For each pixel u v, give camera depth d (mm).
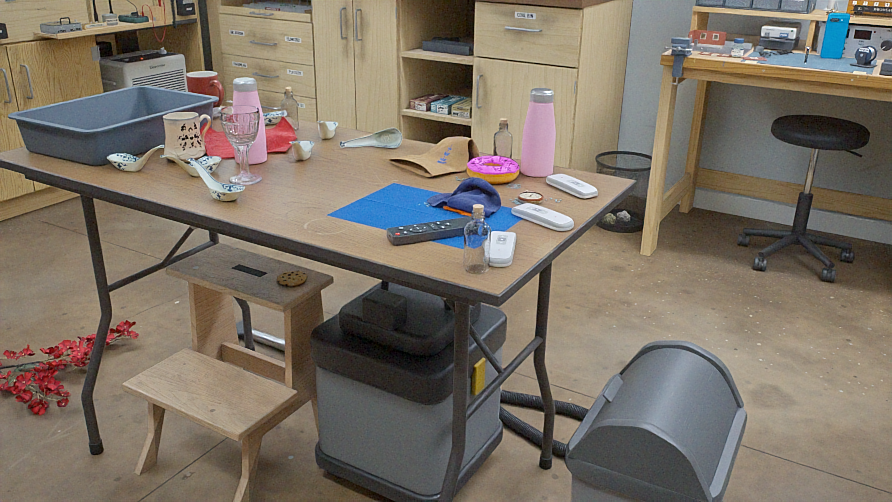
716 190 3520
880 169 3153
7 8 3076
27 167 1588
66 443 1943
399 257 1206
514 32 3110
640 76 3524
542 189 1513
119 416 2049
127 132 1628
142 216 3366
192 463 1882
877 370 2320
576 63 3021
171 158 1486
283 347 2339
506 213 1389
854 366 2338
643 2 3410
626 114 3616
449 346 1646
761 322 2582
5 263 2905
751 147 3381
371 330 1636
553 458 1921
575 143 3181
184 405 1708
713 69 2682
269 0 4155
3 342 2384
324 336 1676
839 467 1908
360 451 1719
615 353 2384
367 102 3593
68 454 1905
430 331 1602
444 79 3802
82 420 2031
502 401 2133
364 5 3427
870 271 2968
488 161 1580
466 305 1285
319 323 1818
